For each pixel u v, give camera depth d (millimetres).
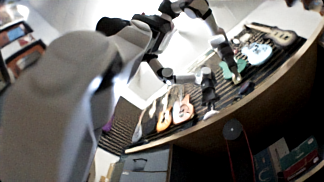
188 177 459
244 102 324
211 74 669
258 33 1034
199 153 636
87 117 93
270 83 254
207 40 2055
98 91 119
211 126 417
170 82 725
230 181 476
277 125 387
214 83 640
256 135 457
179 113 1386
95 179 1223
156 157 545
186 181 433
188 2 399
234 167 537
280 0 657
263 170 249
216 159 709
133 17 514
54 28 2055
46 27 1807
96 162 1457
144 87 3090
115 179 992
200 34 2005
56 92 56
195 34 2025
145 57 803
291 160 105
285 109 301
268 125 389
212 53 1902
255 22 1167
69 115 56
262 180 218
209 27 469
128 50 237
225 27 1788
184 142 533
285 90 243
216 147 559
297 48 416
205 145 544
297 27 402
